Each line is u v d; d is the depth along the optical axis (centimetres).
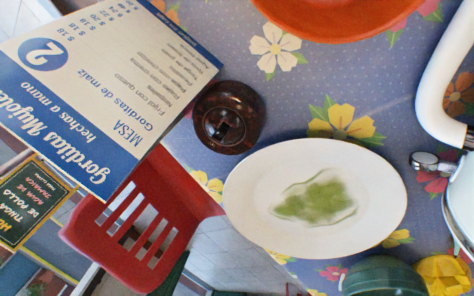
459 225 13.3
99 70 12.7
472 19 10.6
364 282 25.3
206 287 285.8
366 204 24.3
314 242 30.8
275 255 37.6
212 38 18.1
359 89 17.4
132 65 14.2
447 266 26.2
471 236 12.2
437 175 20.1
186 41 17.8
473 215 12.2
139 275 66.2
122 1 15.6
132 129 12.7
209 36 18.0
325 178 23.5
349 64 16.5
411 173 20.8
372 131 19.4
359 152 19.0
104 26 14.0
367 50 15.4
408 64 15.1
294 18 12.5
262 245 32.5
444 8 12.4
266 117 21.6
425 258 28.4
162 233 75.5
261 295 254.7
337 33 11.7
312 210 27.1
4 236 135.7
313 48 16.5
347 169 22.0
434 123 14.6
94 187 10.5
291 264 38.4
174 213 81.6
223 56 18.9
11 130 9.1
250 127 19.4
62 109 10.8
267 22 16.2
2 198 140.1
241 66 19.0
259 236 32.0
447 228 24.0
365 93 17.5
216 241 191.5
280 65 18.1
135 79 13.9
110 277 187.2
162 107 14.4
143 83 14.2
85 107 11.5
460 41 11.5
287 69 18.2
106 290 179.9
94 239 57.3
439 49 12.5
